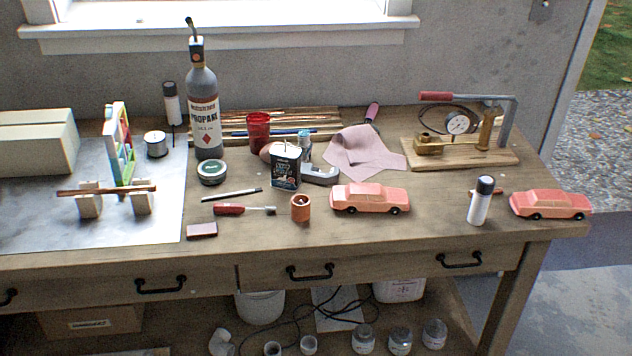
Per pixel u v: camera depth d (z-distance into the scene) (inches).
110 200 51.72
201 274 50.92
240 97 64.39
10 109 61.37
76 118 63.19
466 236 49.75
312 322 73.67
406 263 53.91
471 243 50.45
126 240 47.65
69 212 50.24
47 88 60.41
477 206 49.20
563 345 81.26
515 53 65.74
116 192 49.45
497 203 53.20
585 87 145.27
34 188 52.75
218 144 56.05
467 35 63.36
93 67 59.62
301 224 50.01
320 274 53.19
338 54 62.64
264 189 53.79
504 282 60.06
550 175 57.02
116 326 70.25
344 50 62.43
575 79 68.70
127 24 56.07
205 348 70.00
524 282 57.88
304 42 60.56
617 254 96.23
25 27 54.73
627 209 106.34
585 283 90.98
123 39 57.57
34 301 50.15
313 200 52.71
